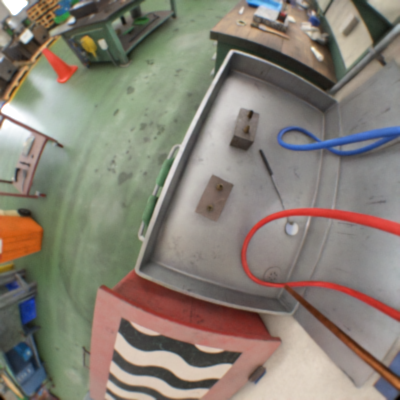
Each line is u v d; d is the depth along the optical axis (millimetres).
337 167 385
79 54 1109
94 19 642
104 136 1264
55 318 1067
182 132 1262
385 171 201
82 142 1261
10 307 620
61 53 1464
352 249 253
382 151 212
